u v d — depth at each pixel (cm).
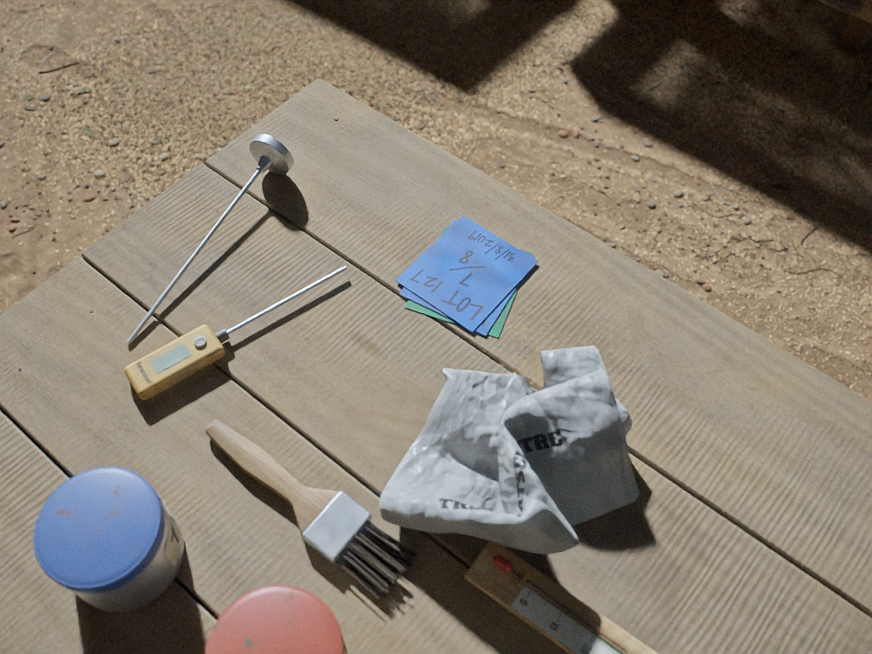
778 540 66.6
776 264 185.0
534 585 63.0
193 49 224.3
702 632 62.4
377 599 63.5
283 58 222.6
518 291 80.5
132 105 211.1
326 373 74.8
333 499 66.5
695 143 206.8
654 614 63.1
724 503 68.4
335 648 54.0
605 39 230.0
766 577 64.9
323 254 82.6
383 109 211.1
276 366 75.1
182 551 64.6
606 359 76.2
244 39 226.6
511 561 64.4
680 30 233.1
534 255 83.1
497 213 86.2
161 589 62.5
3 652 60.5
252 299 79.3
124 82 216.2
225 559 65.0
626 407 73.4
